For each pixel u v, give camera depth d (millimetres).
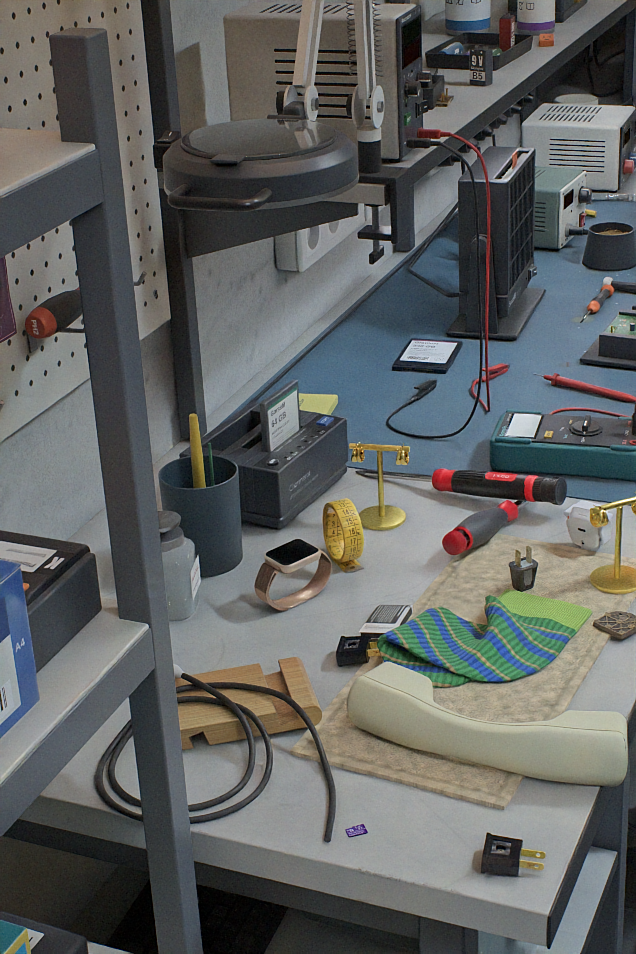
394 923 1179
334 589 1511
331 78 1659
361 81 1574
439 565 1544
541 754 1207
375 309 2206
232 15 1668
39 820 1255
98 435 991
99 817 1227
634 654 1385
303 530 1623
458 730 1226
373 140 1605
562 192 2354
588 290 2235
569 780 1216
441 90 1937
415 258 2350
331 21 1632
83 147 896
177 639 1442
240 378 1984
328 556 1571
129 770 1266
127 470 994
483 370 1946
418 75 1684
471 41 2223
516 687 1339
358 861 1153
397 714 1250
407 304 2218
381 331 2127
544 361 2003
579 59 3367
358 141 1612
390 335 2111
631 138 2705
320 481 1674
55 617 1000
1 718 929
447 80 2039
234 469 1547
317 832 1185
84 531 1644
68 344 1554
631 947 2326
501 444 1705
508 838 1147
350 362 2031
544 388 1924
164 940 1167
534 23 2269
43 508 1588
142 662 1038
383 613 1450
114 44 1562
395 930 1181
